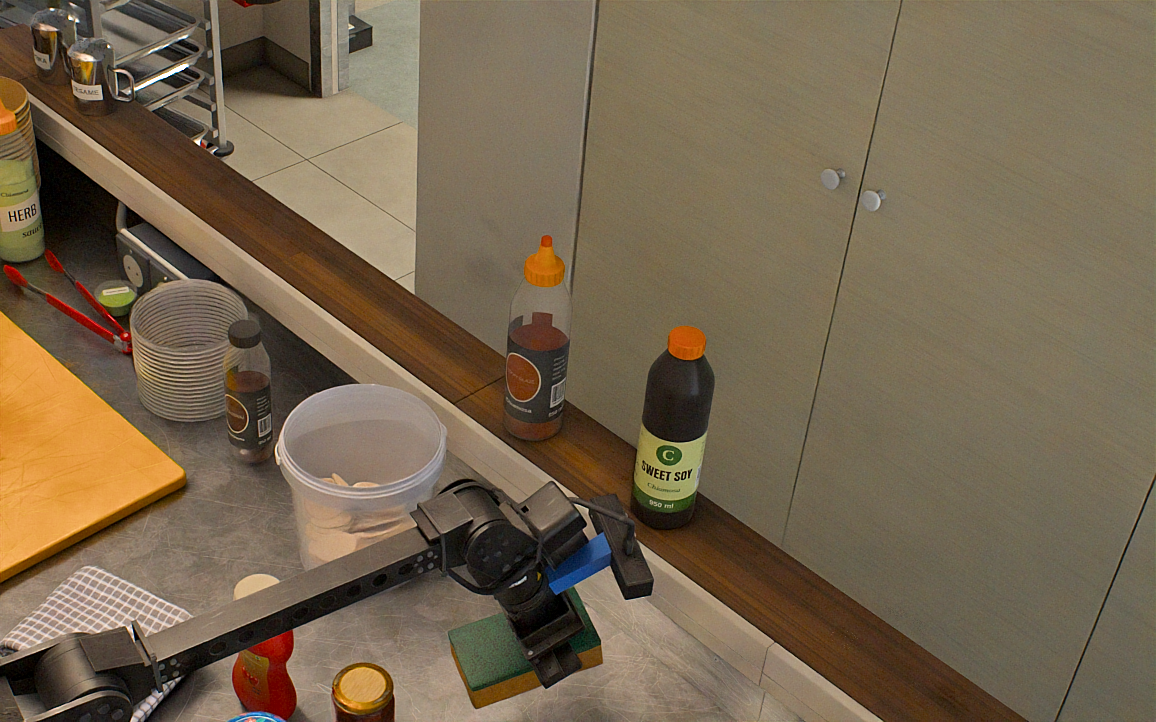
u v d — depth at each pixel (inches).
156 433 84.00
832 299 107.95
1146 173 87.33
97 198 97.86
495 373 80.04
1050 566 103.60
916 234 100.52
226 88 185.44
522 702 71.63
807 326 110.67
